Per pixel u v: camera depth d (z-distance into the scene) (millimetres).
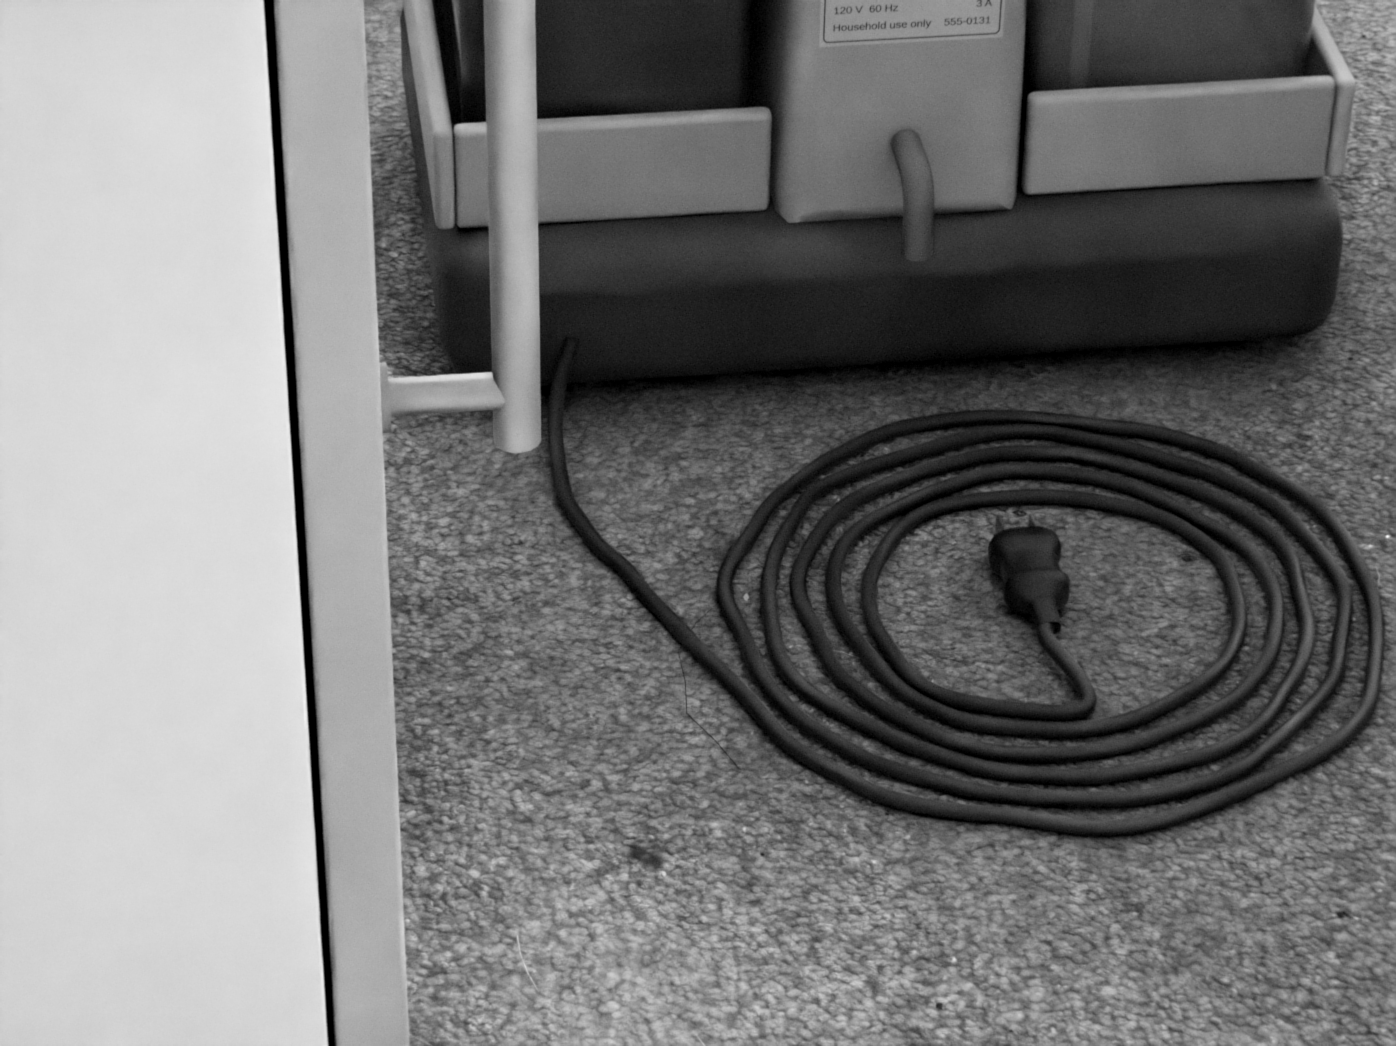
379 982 949
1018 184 1541
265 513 857
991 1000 1276
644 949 1293
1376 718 1396
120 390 832
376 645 886
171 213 808
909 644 1425
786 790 1359
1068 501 1492
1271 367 1574
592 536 1465
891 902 1313
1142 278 1533
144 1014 942
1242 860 1333
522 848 1332
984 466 1516
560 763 1368
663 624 1430
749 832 1341
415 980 1279
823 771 1362
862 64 1474
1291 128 1530
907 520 1477
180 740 892
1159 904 1315
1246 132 1528
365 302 830
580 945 1294
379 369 842
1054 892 1319
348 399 844
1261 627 1437
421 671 1408
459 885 1316
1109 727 1382
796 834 1340
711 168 1504
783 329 1524
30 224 805
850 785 1356
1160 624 1438
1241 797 1355
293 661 883
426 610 1437
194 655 878
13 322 819
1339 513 1495
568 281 1500
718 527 1481
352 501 861
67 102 789
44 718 883
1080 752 1370
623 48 1621
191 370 832
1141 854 1335
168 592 867
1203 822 1349
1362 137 1719
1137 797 1351
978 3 1464
